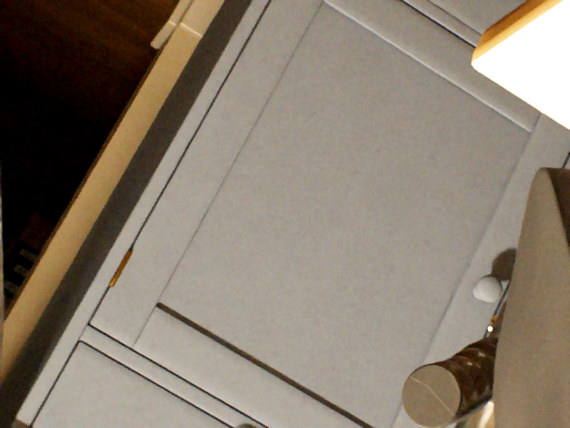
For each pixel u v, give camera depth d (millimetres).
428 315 1834
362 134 1855
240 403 1735
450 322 1834
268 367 1760
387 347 1810
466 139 1897
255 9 1838
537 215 100
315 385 1773
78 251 2136
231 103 1804
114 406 1691
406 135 1873
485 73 475
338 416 1768
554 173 98
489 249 1869
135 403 1698
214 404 1726
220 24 2073
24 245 3941
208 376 1730
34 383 1674
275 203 1803
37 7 2748
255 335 1763
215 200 1781
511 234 1883
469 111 1906
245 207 1790
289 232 1801
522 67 461
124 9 2578
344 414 1777
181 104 1935
